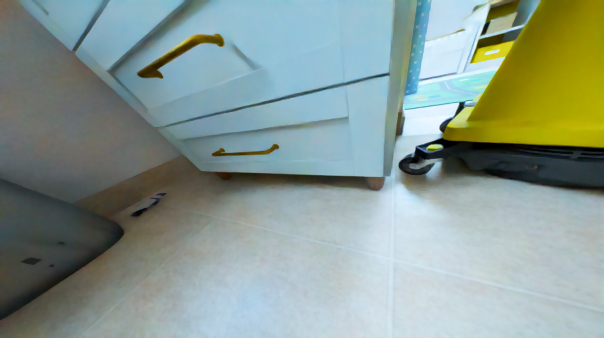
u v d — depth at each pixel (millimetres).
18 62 418
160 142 690
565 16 175
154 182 673
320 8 158
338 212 341
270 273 259
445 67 1566
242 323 209
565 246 202
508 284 184
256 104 284
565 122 213
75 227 359
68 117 489
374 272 226
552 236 215
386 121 215
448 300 184
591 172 219
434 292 192
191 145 453
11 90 413
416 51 609
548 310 161
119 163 589
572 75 194
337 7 150
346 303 202
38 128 448
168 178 715
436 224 267
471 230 246
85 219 379
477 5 1525
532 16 188
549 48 192
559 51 190
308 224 330
